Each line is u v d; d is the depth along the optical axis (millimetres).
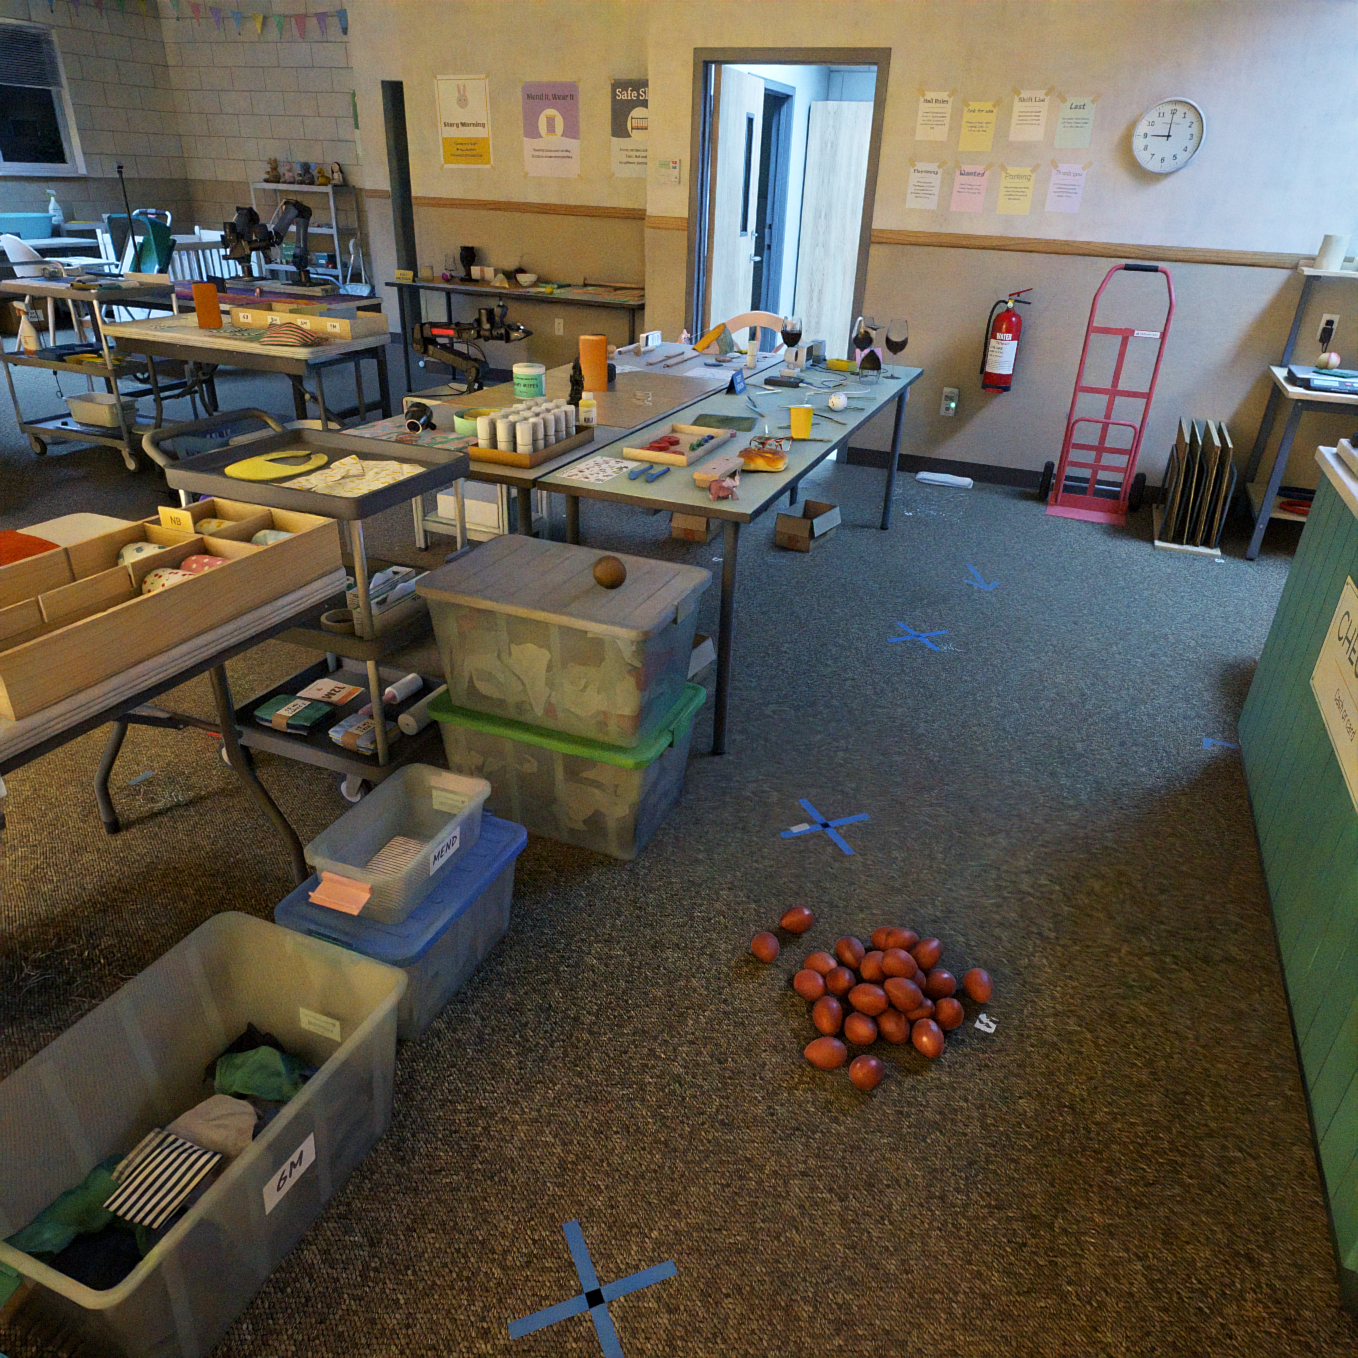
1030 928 2207
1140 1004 2014
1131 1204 1615
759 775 2728
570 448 2872
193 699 2985
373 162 8277
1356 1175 1458
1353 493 2149
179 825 2424
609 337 7054
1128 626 3767
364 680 2834
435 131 6907
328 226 9698
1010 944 2158
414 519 4131
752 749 2851
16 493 4683
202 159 10275
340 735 2490
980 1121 1747
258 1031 1749
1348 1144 1509
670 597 2203
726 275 6001
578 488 2563
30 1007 1894
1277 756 2389
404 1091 1756
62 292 4690
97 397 5441
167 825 2422
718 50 5110
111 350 5197
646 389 3722
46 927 2090
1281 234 4560
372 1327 1399
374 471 2362
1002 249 5007
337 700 2714
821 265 7900
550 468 2703
